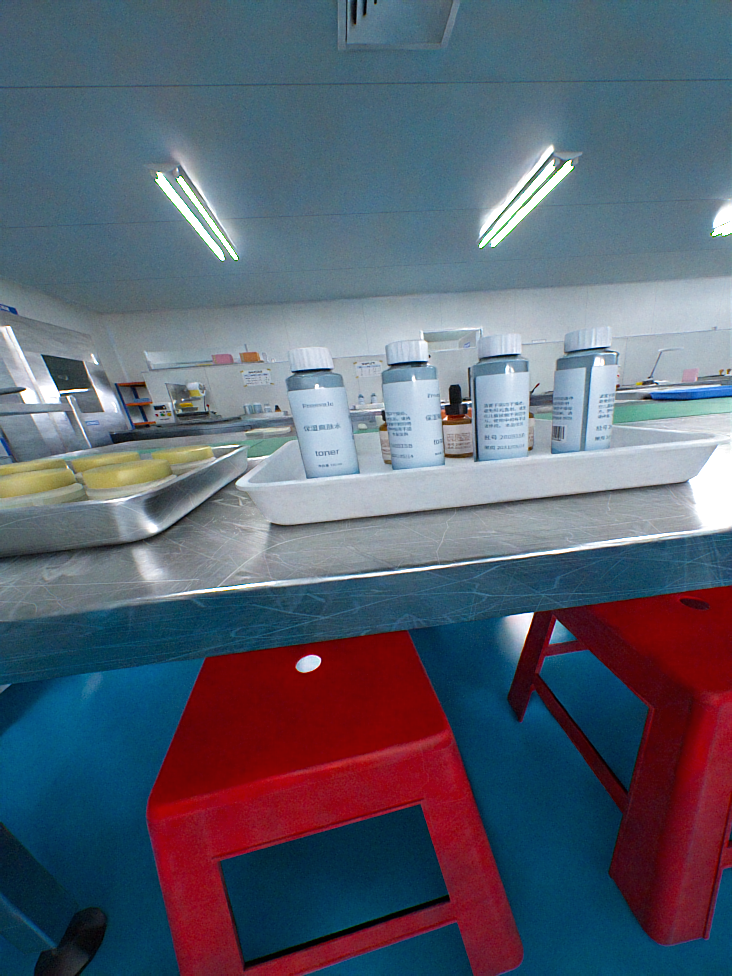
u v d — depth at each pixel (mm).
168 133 1787
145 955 432
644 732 403
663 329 5551
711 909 398
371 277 4142
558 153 2188
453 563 147
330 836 536
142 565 169
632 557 156
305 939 435
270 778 294
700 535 156
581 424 251
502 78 1630
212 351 4951
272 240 3022
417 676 386
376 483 194
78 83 1485
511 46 1481
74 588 151
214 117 1713
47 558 188
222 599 140
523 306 5199
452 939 425
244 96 1612
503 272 4356
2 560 191
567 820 531
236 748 322
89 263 3169
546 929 427
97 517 184
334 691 376
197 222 2580
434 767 319
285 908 463
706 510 179
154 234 2761
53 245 2801
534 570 153
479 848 352
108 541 193
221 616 143
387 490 198
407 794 319
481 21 1371
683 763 361
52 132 1722
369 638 455
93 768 672
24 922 382
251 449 609
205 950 311
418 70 1555
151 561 173
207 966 316
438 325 5161
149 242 2881
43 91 1508
